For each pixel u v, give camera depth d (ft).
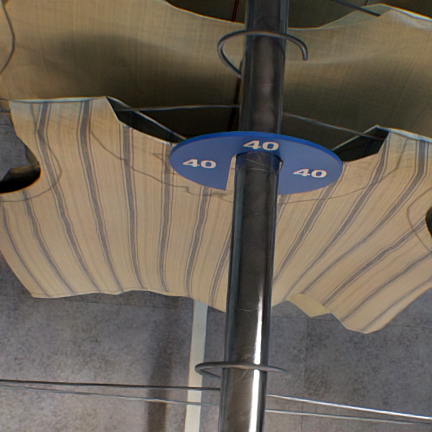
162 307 6.604
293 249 3.205
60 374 6.470
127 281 4.032
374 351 6.676
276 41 1.954
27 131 2.415
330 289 3.914
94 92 2.910
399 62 2.661
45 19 2.524
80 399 6.453
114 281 3.985
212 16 3.445
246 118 1.929
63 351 6.497
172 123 3.086
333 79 2.799
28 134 2.422
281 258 3.318
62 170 2.651
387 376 6.654
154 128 2.654
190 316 6.609
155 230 3.148
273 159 1.918
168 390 6.512
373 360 6.665
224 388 1.845
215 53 2.603
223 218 2.935
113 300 6.583
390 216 2.826
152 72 2.781
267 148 1.882
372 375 6.647
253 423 1.822
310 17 3.331
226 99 2.906
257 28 1.956
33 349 6.483
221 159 1.957
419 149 2.420
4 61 2.825
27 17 2.526
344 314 4.076
